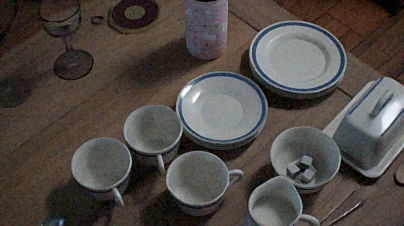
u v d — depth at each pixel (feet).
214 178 2.809
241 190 2.849
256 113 3.011
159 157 2.733
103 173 2.894
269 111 3.140
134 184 2.877
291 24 3.406
